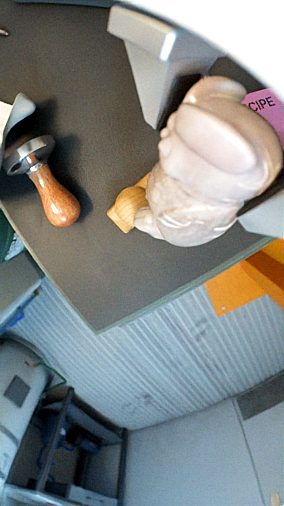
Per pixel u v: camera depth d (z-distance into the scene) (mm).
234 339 1233
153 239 236
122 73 176
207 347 1248
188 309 1160
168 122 68
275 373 1359
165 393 1397
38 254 243
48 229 234
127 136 201
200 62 53
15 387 950
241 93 61
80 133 200
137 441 1460
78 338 1238
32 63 165
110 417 1528
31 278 890
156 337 1222
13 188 218
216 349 1257
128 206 151
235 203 84
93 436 1415
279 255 1038
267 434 979
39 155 168
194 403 1446
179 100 68
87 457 1462
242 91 61
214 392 1403
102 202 224
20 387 980
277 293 684
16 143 200
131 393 1403
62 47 160
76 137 201
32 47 156
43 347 1277
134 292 257
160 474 1077
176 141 65
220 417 1313
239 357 1283
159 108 69
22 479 842
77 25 149
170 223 103
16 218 229
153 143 204
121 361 1294
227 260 251
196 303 1147
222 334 1218
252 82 174
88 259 245
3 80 170
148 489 983
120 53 167
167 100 67
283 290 628
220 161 53
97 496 821
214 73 173
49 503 644
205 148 53
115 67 174
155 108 70
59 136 200
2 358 1063
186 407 1463
